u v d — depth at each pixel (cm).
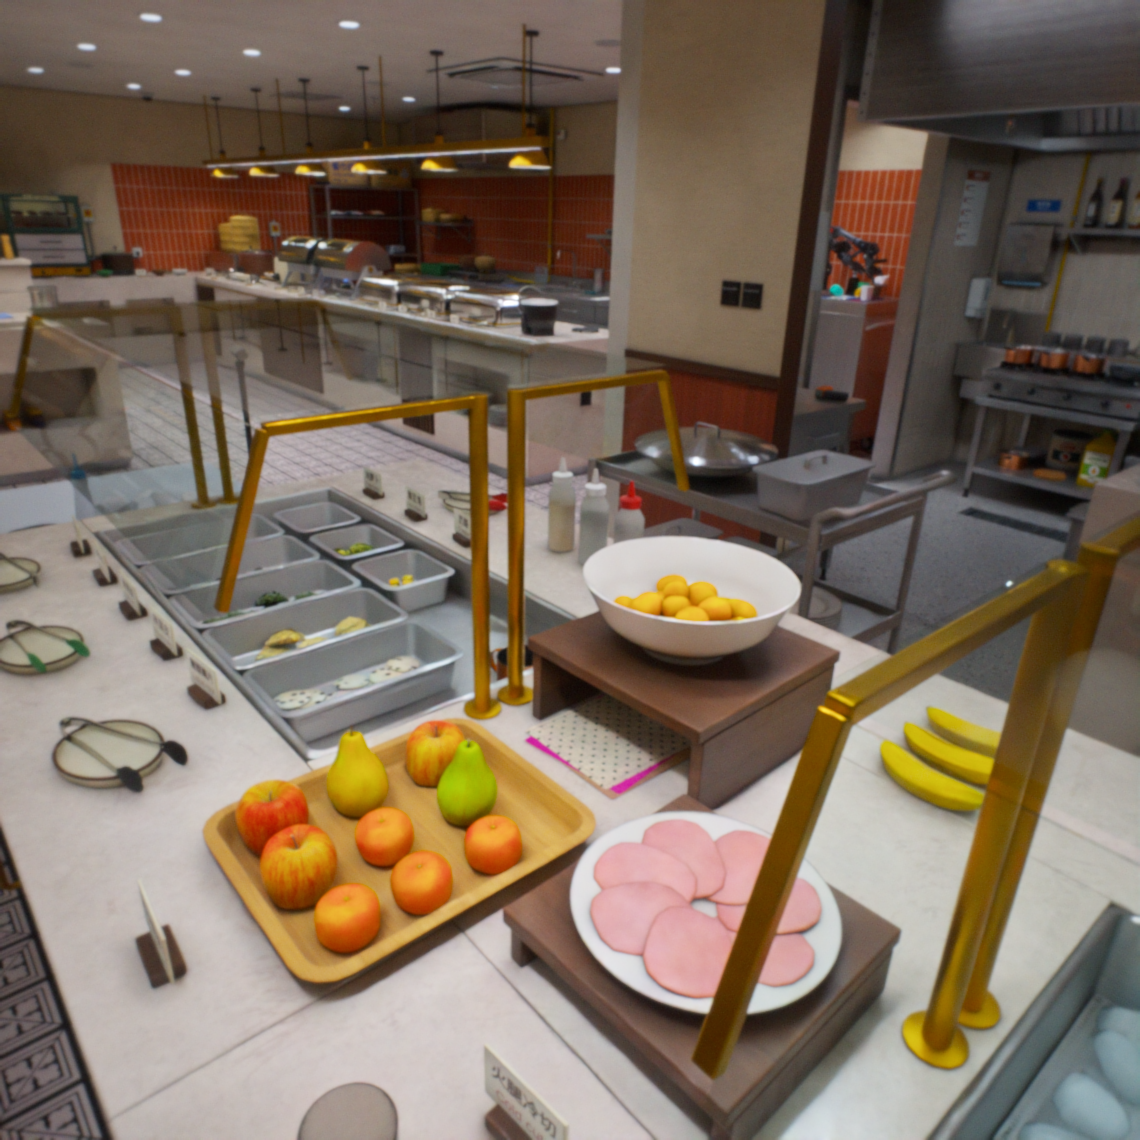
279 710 123.6
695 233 322.1
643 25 317.6
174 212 899.6
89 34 529.7
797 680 107.0
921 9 354.0
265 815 89.9
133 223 878.2
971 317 559.1
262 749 111.1
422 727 104.6
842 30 272.7
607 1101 68.3
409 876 84.1
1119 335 510.2
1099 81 313.5
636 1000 69.0
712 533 263.5
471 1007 76.0
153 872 90.2
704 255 321.3
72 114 816.5
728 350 323.3
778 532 201.1
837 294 593.4
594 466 243.6
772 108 285.6
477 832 90.3
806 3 268.2
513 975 79.3
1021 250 528.0
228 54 586.6
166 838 95.1
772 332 306.5
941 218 496.6
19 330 473.6
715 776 100.0
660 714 98.5
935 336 536.0
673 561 122.4
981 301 541.4
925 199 491.8
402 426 617.2
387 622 150.8
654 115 323.6
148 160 869.3
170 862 91.7
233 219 877.9
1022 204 533.4
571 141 816.2
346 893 81.9
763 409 317.5
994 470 509.5
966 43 344.2
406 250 1080.6
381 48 548.0
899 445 549.6
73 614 145.7
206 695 119.9
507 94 746.7
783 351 305.5
